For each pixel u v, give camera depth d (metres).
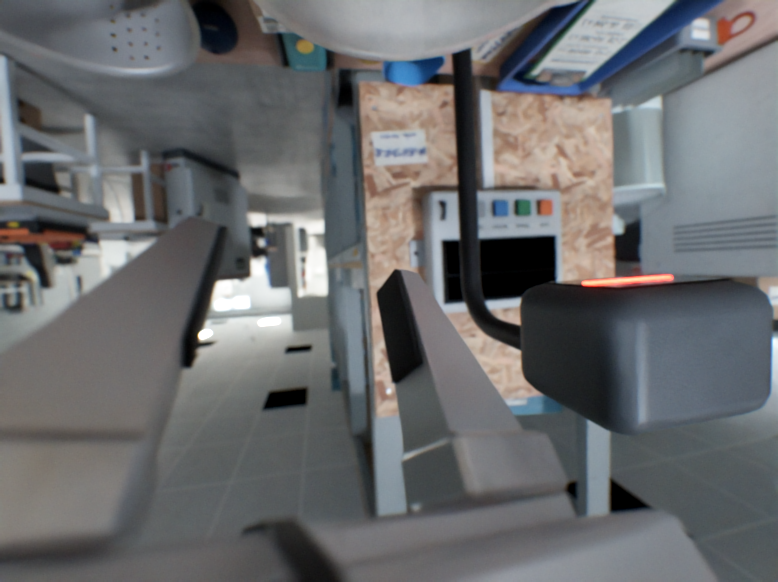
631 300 0.110
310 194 4.980
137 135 2.529
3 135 1.529
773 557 1.555
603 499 0.650
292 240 7.966
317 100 2.158
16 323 4.781
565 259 0.594
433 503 0.060
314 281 11.355
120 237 2.964
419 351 0.074
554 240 0.535
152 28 0.322
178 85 1.888
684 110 0.754
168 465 2.667
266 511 2.107
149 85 1.869
